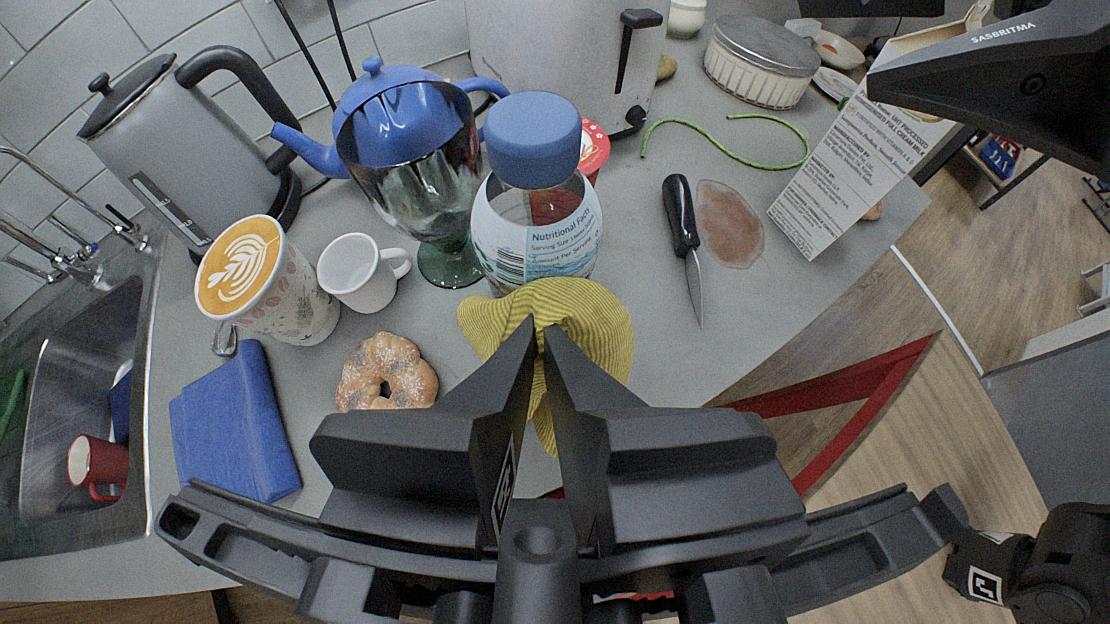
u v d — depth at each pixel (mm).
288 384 278
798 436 895
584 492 62
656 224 324
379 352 258
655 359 261
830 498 177
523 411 97
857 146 195
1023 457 368
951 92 54
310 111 490
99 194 382
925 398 191
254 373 262
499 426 67
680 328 271
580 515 66
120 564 181
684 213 292
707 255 301
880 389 240
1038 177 1235
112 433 400
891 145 167
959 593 100
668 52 487
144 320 327
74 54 234
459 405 71
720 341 260
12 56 179
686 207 293
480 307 155
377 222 360
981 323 895
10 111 214
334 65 455
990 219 1144
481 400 73
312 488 231
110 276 378
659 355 262
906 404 194
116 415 406
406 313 304
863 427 211
